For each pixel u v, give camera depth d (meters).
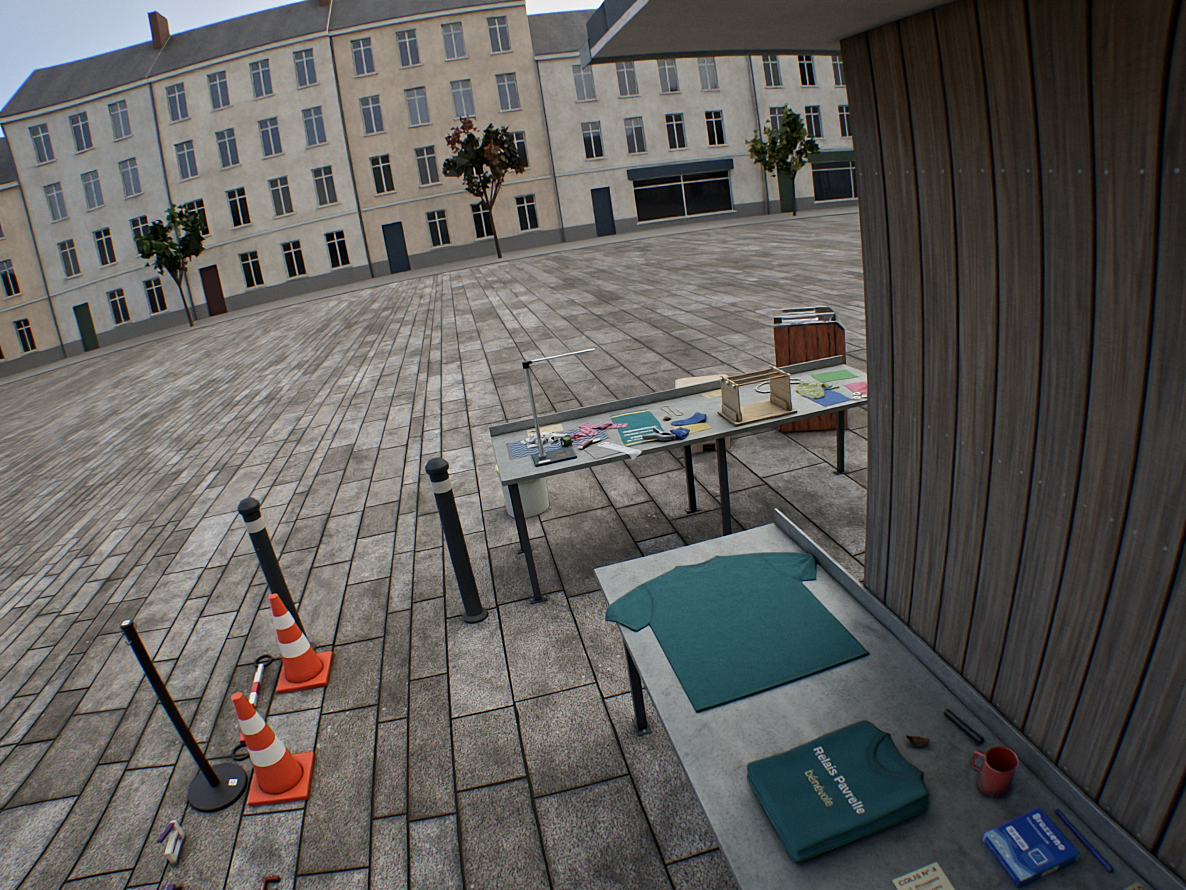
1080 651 1.081
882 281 1.567
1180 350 0.784
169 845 2.058
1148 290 0.819
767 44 1.468
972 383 1.318
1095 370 0.967
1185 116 0.693
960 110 1.129
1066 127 0.889
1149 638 0.906
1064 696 1.130
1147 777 0.922
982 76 1.039
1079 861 0.988
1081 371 1.002
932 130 1.231
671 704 1.706
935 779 1.284
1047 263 1.026
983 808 1.170
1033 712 1.231
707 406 3.957
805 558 2.247
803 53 1.593
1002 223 1.114
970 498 1.393
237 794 2.403
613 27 1.244
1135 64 0.737
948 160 1.213
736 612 2.040
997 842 1.059
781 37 1.392
